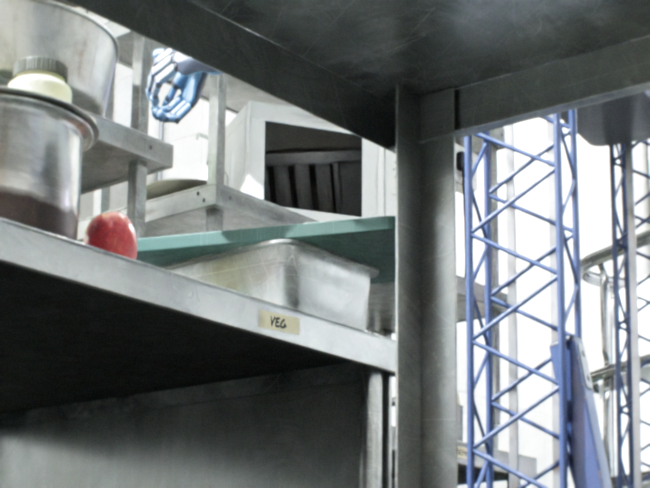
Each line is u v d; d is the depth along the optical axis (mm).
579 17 1199
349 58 1291
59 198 1976
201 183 3111
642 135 2102
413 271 1326
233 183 3509
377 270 2493
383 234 2304
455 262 1315
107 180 2968
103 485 2912
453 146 1336
